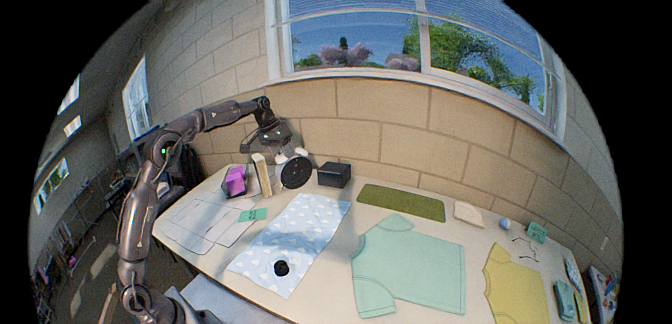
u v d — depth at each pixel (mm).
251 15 451
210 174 1478
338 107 772
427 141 709
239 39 588
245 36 571
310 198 811
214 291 652
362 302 466
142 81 951
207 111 293
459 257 539
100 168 2481
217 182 1039
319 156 997
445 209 728
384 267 539
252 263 578
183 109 1075
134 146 996
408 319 427
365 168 936
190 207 861
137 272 257
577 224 377
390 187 856
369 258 565
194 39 570
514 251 532
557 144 301
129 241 229
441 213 706
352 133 838
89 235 2398
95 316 976
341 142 892
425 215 699
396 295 473
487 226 643
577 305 238
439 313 425
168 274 1493
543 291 373
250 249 620
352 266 549
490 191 687
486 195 711
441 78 540
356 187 862
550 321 288
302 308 470
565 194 388
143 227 254
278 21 539
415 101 613
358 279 516
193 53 670
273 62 716
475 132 566
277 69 767
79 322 793
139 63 722
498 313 379
